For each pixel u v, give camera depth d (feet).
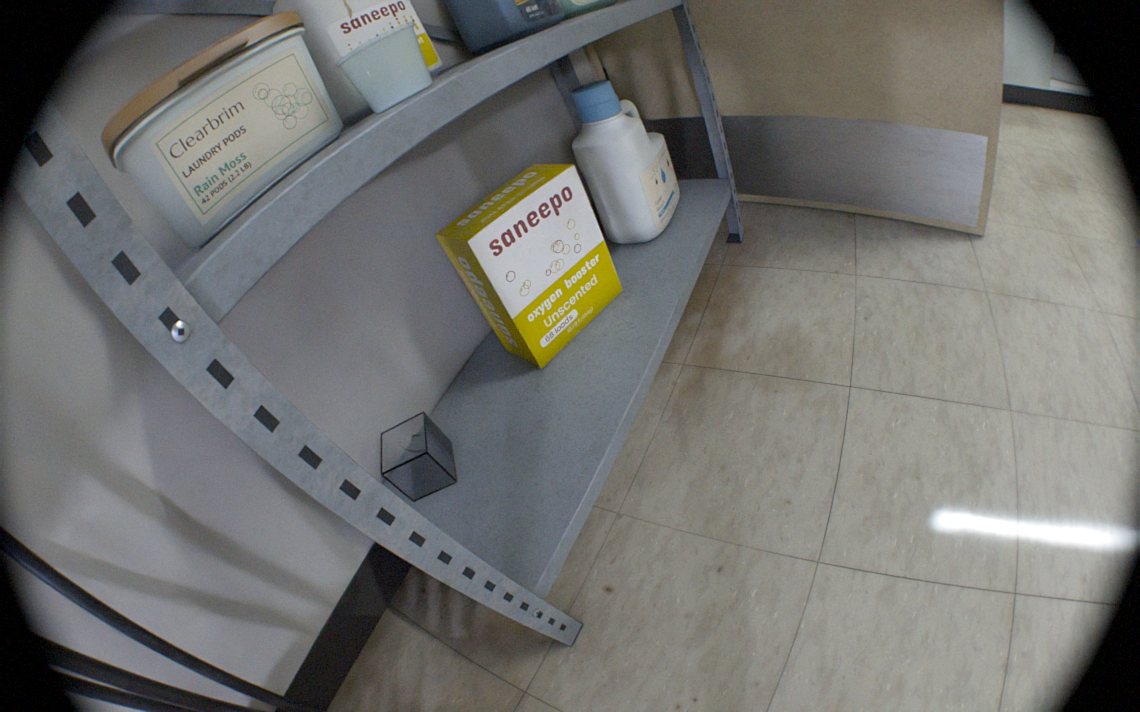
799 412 2.191
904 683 1.156
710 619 1.693
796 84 2.523
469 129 2.328
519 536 1.713
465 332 2.579
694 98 3.104
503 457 2.013
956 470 1.604
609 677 1.663
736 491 2.053
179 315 0.539
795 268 2.899
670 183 2.762
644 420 2.536
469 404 2.330
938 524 1.502
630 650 1.720
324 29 1.001
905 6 1.596
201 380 0.587
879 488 1.748
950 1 1.381
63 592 0.697
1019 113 3.296
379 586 2.198
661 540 2.031
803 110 2.655
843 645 1.382
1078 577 0.977
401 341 2.213
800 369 2.360
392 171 1.980
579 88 2.252
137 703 0.819
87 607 0.757
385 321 2.114
